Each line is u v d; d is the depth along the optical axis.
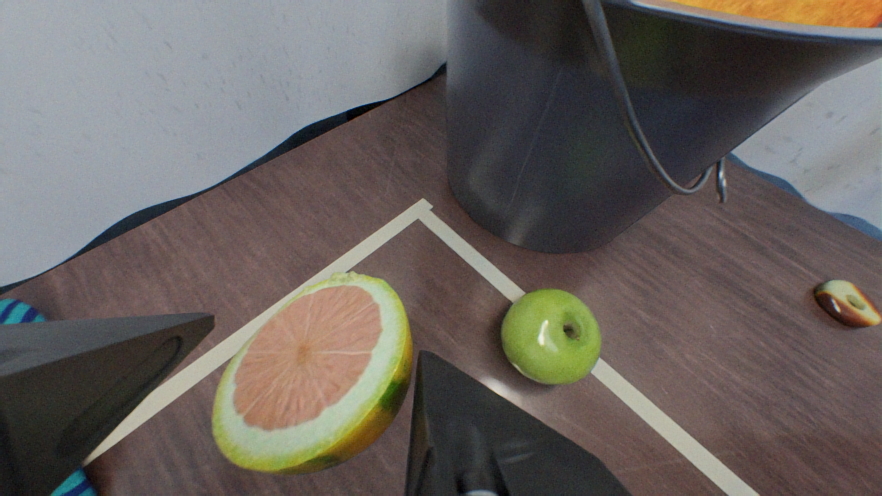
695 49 0.126
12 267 0.260
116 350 0.063
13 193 0.238
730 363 0.277
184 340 0.082
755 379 0.271
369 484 0.215
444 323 0.278
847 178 0.356
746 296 0.314
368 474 0.218
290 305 0.110
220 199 0.332
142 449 0.216
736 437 0.246
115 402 0.066
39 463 0.052
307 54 0.341
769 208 0.381
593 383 0.260
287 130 0.381
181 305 0.270
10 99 0.214
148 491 0.205
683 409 0.254
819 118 0.351
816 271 0.336
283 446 0.072
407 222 0.332
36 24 0.195
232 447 0.076
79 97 0.231
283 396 0.083
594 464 0.052
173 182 0.313
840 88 0.328
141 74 0.243
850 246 0.358
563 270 0.315
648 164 0.156
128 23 0.222
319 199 0.341
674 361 0.274
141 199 0.311
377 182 0.359
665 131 0.172
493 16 0.167
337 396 0.078
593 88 0.162
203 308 0.270
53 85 0.219
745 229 0.360
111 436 0.219
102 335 0.065
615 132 0.179
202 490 0.207
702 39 0.122
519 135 0.211
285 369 0.089
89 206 0.284
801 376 0.275
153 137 0.275
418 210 0.342
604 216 0.255
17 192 0.240
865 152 0.341
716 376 0.270
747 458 0.239
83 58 0.217
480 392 0.073
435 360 0.090
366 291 0.104
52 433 0.053
